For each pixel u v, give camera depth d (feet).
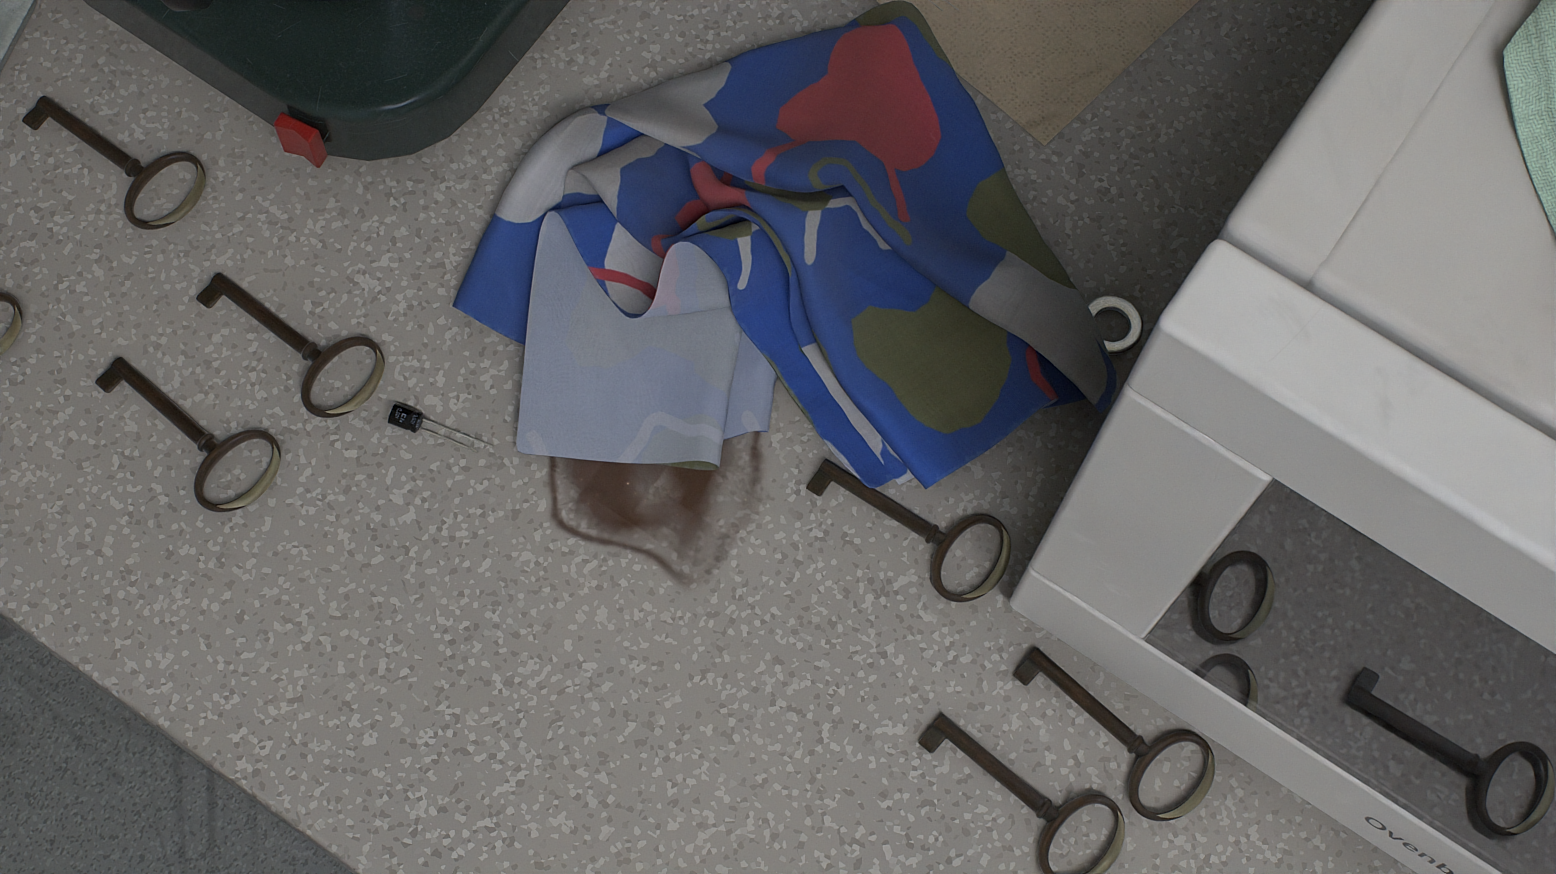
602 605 2.455
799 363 2.549
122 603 2.444
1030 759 2.404
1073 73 2.702
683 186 2.591
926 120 2.604
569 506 2.495
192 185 2.627
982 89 2.692
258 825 5.327
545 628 2.444
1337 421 1.606
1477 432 1.605
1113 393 2.494
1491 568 1.632
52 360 2.544
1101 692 2.433
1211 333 1.629
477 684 2.420
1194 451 1.780
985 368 2.514
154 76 2.678
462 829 2.364
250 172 2.635
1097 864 2.346
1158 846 2.374
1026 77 2.699
